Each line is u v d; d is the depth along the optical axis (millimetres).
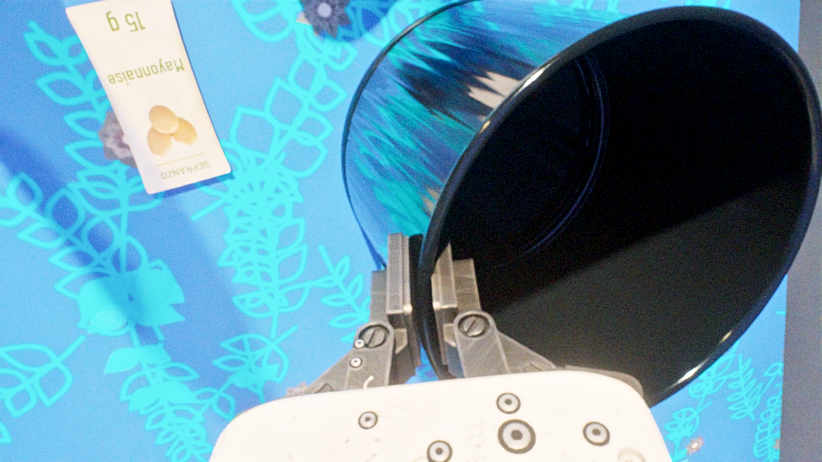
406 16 272
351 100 279
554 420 116
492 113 157
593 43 156
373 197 236
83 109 244
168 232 279
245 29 251
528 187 339
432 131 192
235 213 286
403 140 210
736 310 245
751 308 240
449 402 123
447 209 164
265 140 275
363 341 159
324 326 335
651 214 297
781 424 838
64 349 287
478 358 149
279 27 255
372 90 258
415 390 126
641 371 255
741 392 523
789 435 832
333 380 156
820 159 209
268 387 340
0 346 276
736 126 237
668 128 279
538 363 149
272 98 268
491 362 147
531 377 125
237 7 246
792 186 223
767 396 542
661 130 285
